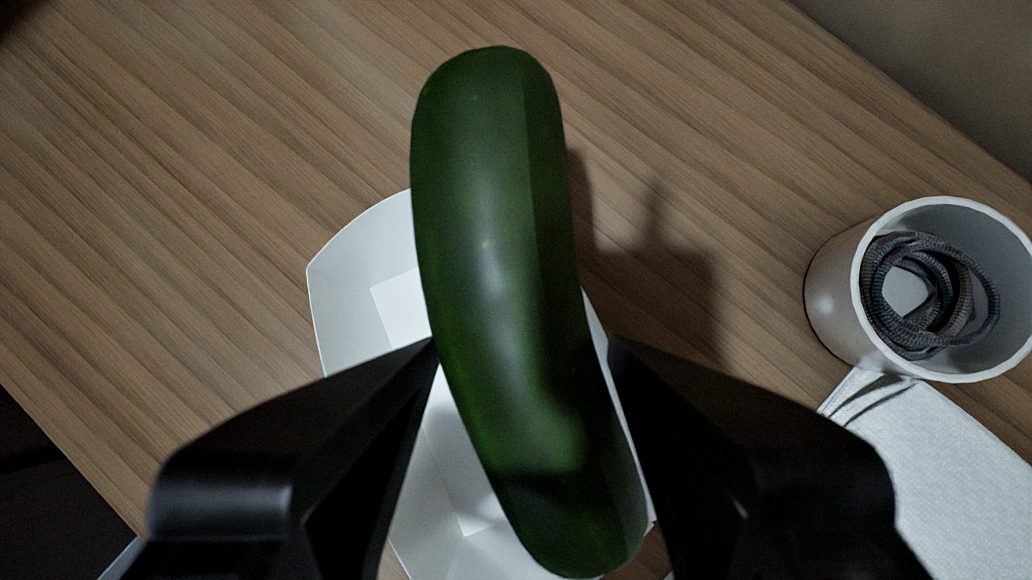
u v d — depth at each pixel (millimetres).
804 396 231
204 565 65
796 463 70
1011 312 198
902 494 216
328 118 261
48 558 811
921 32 226
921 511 215
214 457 71
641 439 119
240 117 265
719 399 91
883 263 203
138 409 255
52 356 261
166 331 258
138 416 255
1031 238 229
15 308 265
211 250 259
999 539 212
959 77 230
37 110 274
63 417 258
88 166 269
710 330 237
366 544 98
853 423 215
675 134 246
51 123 273
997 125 236
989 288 198
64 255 266
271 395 250
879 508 69
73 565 901
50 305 264
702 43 249
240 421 82
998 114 231
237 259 258
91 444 255
